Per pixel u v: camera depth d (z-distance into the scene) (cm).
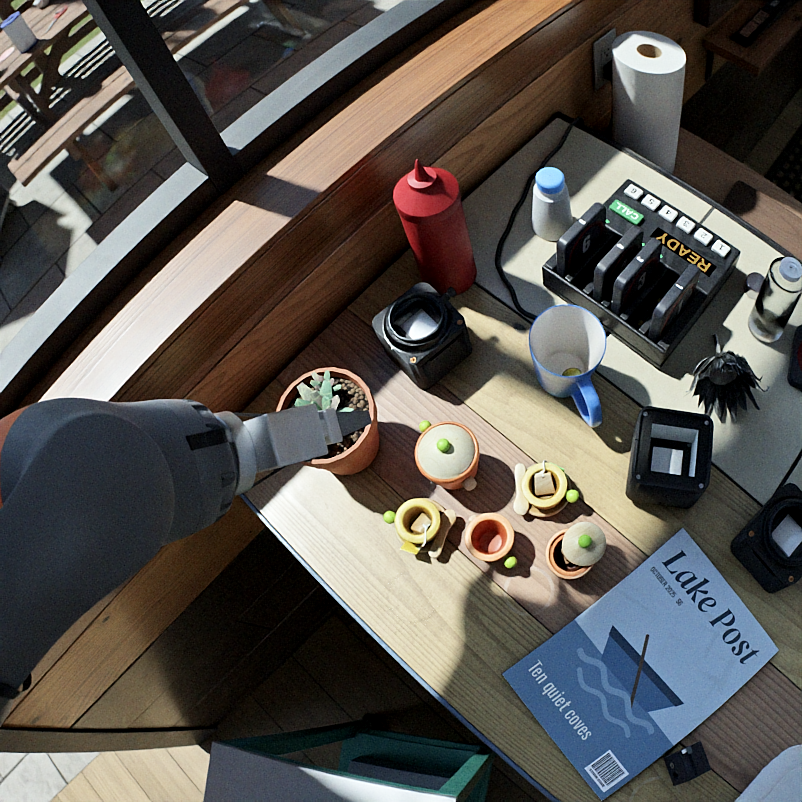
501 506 80.6
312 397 77.9
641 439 71.1
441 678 74.0
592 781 64.5
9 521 31.8
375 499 84.4
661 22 108.4
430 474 76.7
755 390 78.3
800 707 61.6
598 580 74.4
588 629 71.9
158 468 39.1
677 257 82.6
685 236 83.5
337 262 90.1
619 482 78.3
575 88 103.4
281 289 85.4
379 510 83.7
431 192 75.9
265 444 48.9
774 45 120.7
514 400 85.4
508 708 70.9
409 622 77.5
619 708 67.3
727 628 67.7
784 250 84.7
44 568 32.2
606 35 97.6
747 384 76.4
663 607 70.7
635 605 71.7
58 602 32.9
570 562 74.1
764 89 184.1
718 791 60.3
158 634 117.9
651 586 72.0
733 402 77.8
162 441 43.1
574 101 105.9
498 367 87.7
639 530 75.5
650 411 72.1
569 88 102.1
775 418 76.3
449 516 79.7
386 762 142.7
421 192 76.0
